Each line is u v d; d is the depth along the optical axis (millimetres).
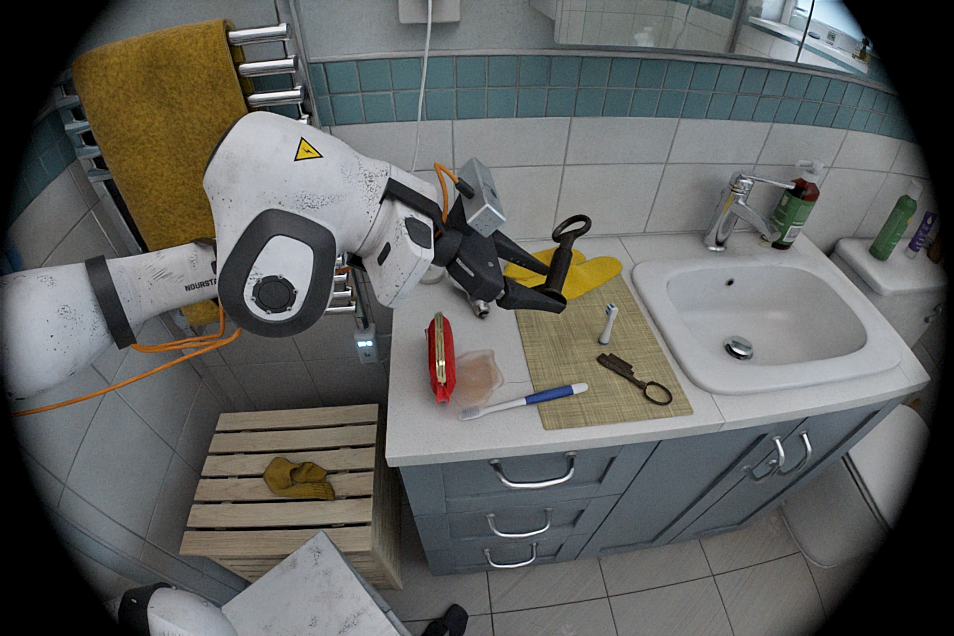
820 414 615
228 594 993
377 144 692
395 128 676
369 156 705
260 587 537
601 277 768
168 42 463
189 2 512
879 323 668
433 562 941
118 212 643
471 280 388
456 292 743
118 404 710
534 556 886
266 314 321
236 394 1135
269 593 532
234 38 484
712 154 760
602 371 615
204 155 572
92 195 666
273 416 934
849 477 911
